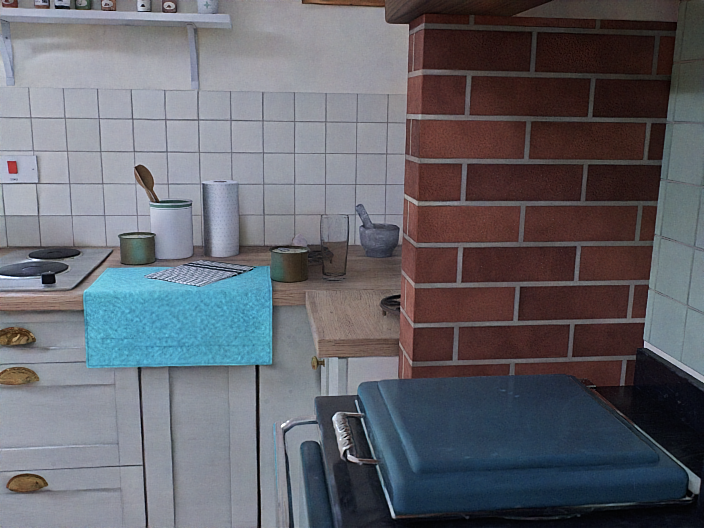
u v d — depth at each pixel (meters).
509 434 0.969
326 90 2.297
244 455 1.903
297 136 2.308
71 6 2.149
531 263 1.290
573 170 1.263
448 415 1.027
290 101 2.282
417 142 1.234
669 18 1.227
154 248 2.082
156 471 1.881
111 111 2.220
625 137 1.262
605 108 1.246
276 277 1.871
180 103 2.241
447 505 0.865
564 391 1.123
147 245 2.047
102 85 2.208
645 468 0.907
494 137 1.232
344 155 2.340
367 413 1.080
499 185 1.252
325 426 1.144
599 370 1.354
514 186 1.256
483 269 1.281
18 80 2.174
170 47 2.209
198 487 1.914
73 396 1.818
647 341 1.334
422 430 0.977
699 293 1.173
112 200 2.277
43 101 2.189
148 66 2.213
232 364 1.791
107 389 1.825
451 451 0.918
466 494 0.866
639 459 0.920
